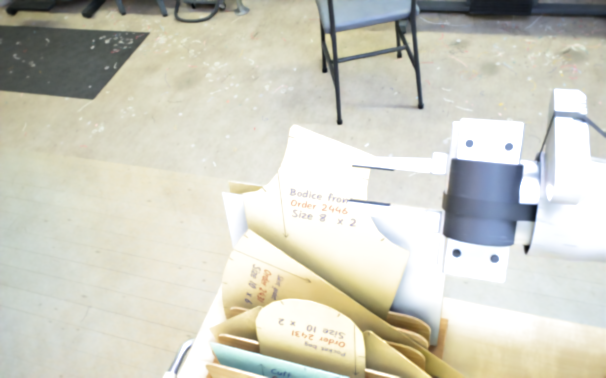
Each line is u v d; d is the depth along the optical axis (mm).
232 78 2848
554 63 2522
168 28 3316
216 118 2639
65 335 1930
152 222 2237
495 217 341
